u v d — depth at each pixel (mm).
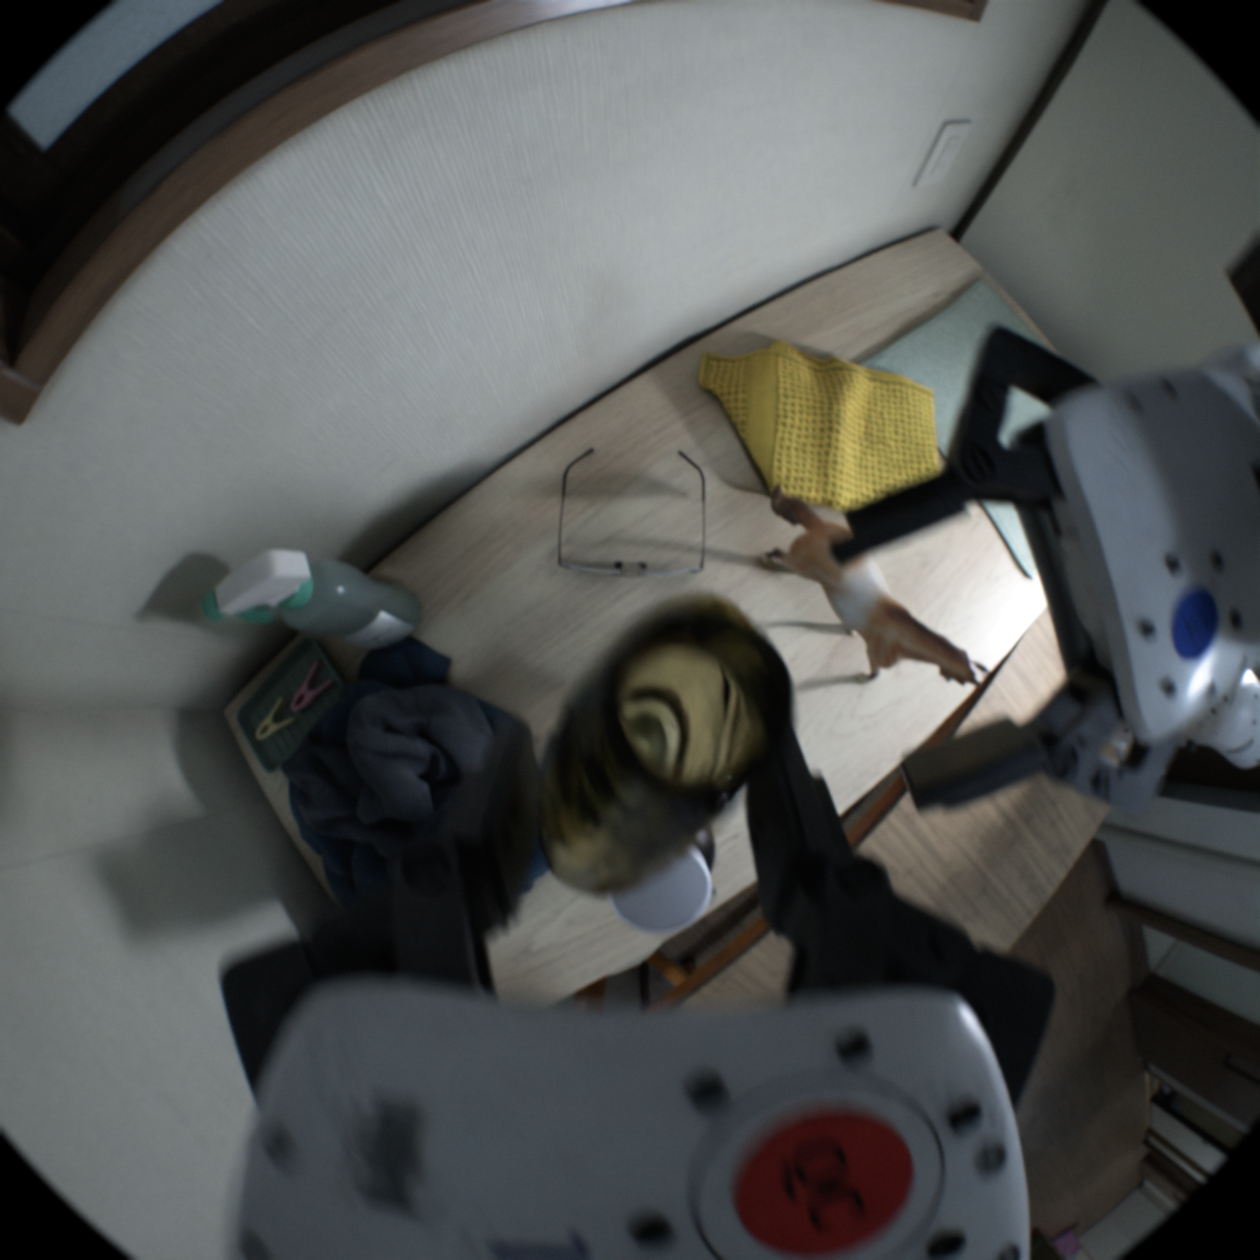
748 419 493
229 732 504
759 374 488
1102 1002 1100
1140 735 92
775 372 488
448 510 515
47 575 185
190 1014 220
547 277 322
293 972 64
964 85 243
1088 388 91
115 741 322
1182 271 264
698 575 501
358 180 166
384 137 151
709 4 137
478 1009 53
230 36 70
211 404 219
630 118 215
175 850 325
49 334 93
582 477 514
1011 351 106
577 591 502
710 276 436
